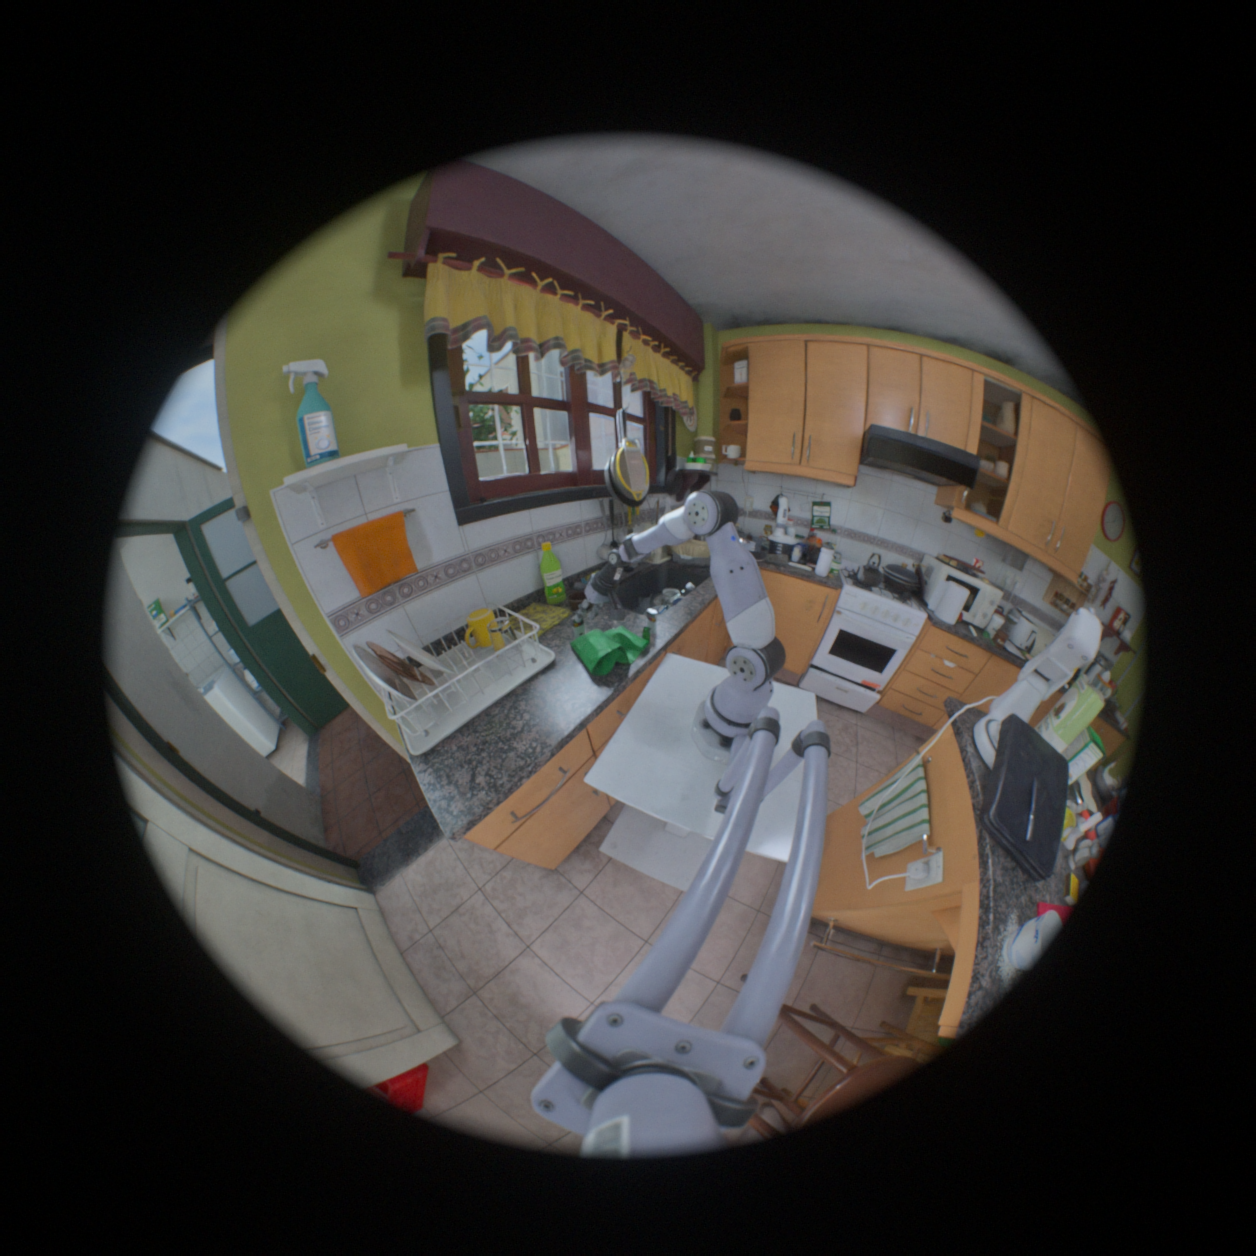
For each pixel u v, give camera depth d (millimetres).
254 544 186
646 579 1270
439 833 868
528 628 768
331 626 396
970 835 144
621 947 545
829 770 1054
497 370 3855
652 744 467
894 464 705
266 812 360
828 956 356
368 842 723
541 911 651
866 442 687
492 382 563
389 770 1108
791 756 190
